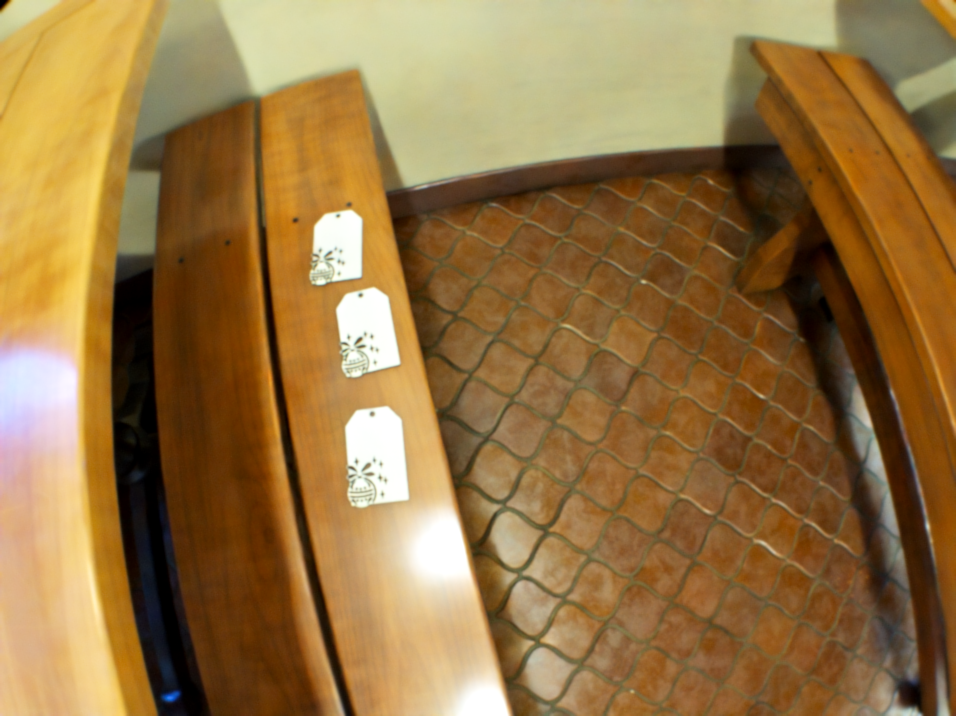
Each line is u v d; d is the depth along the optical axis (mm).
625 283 1044
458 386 1003
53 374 227
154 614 815
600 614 918
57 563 207
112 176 267
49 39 306
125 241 868
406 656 480
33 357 229
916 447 606
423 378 533
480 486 965
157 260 570
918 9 553
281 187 585
